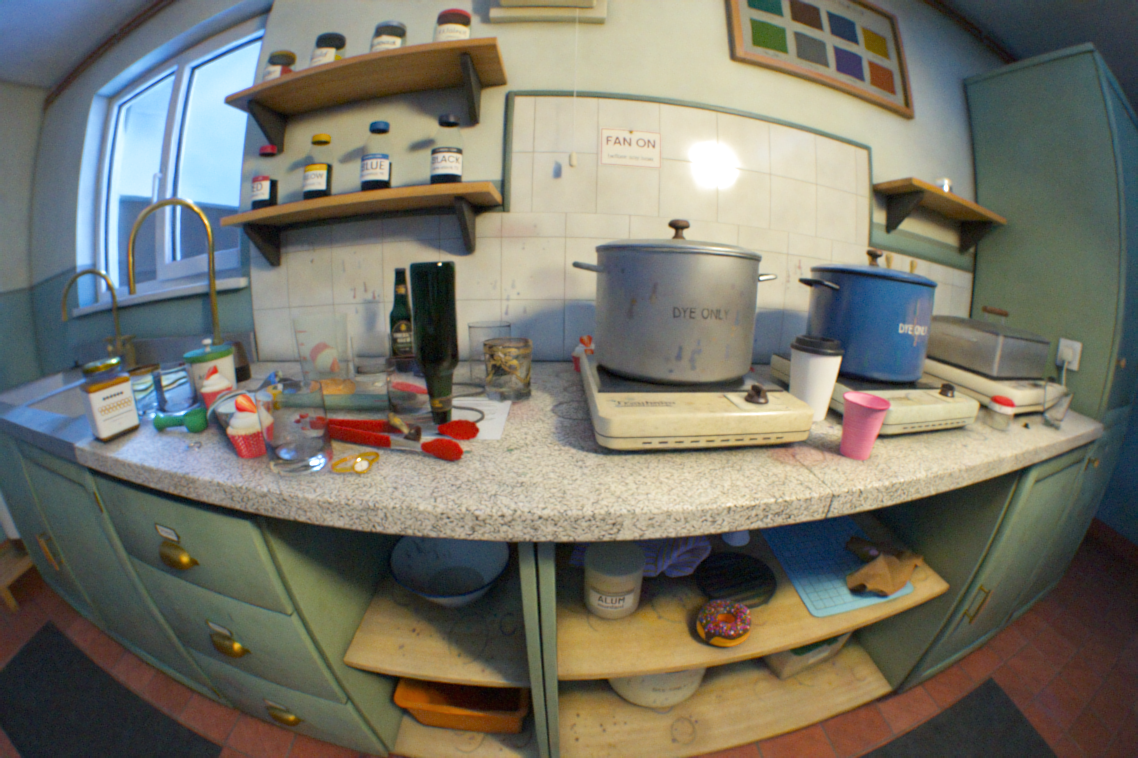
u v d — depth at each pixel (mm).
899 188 802
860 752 565
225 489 340
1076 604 617
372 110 784
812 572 737
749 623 584
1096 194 393
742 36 748
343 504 349
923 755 466
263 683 478
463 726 659
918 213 917
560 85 804
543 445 505
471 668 544
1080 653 414
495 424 567
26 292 671
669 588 740
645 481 419
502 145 838
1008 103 608
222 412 418
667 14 752
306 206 686
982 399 620
